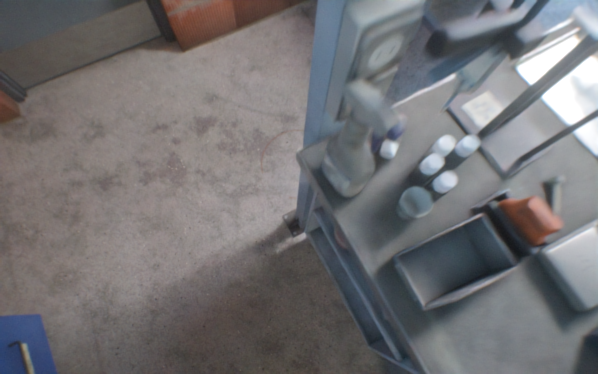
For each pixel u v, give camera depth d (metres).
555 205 0.636
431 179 0.661
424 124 0.699
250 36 1.863
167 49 1.832
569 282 0.573
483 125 0.691
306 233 1.404
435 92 0.723
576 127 0.544
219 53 1.826
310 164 0.669
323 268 1.474
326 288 1.448
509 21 0.383
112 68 1.792
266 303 1.427
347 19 0.385
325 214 1.063
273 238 1.514
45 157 1.630
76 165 1.618
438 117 0.704
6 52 1.522
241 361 1.358
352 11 0.374
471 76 0.487
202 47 1.837
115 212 1.547
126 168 1.614
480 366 0.559
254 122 1.696
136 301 1.427
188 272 1.465
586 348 0.568
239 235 1.517
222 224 1.532
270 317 1.410
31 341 1.204
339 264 1.373
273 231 1.523
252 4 1.761
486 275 0.577
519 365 0.559
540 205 0.539
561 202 0.648
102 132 1.673
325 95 0.549
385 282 0.600
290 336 1.388
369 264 0.609
